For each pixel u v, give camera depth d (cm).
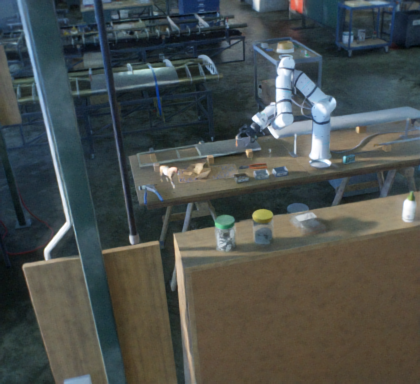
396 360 202.9
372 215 180.1
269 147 413.7
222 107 734.9
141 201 349.8
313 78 827.1
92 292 156.5
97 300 158.3
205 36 813.0
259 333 179.8
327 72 850.6
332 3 986.0
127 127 688.8
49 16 119.3
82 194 141.3
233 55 975.8
